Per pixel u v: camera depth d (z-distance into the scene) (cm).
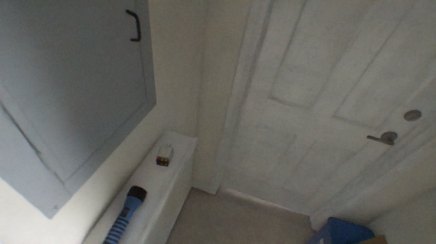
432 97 81.7
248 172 150.4
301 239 150.7
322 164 123.4
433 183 98.2
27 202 29.8
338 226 129.9
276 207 166.6
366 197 116.0
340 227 130.0
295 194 150.5
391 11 68.6
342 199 129.9
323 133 108.4
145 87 51.5
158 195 56.7
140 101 50.9
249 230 150.3
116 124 44.1
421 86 80.8
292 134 116.6
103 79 36.2
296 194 150.3
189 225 146.9
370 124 98.4
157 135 69.6
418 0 65.8
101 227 48.8
